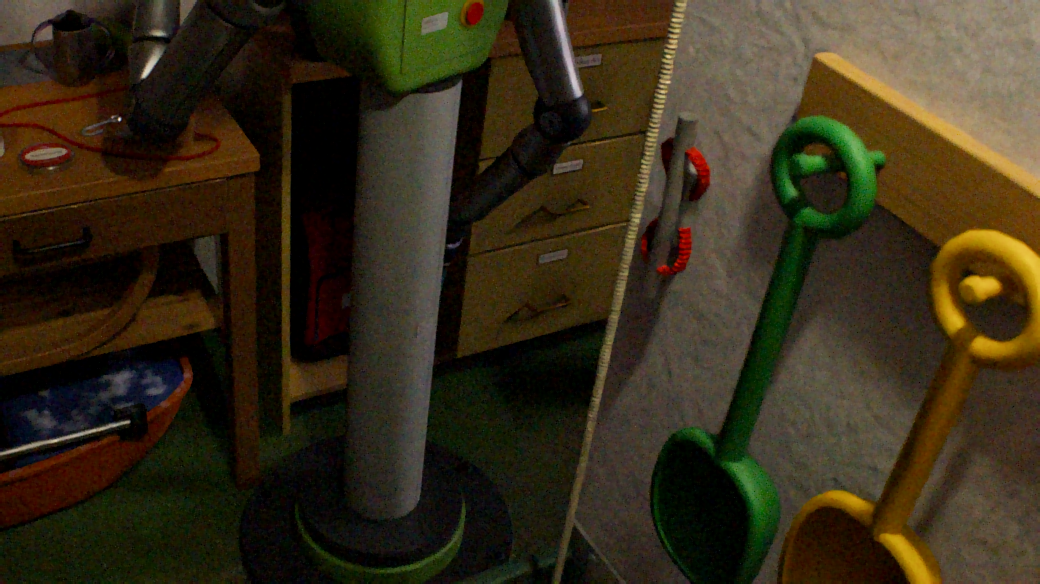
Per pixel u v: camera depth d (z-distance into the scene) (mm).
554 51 1753
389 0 1452
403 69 1536
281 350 2319
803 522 767
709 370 960
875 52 728
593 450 1159
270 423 2485
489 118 2225
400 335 1852
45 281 2204
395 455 2014
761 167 849
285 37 2010
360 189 1726
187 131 1839
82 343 2012
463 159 2324
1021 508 703
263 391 2516
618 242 2637
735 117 862
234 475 2302
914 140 694
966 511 743
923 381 754
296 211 2340
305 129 2550
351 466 2061
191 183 1827
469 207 1965
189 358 2627
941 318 630
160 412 2206
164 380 2264
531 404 2647
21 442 2078
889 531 701
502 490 2407
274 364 2388
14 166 1737
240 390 2151
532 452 2514
